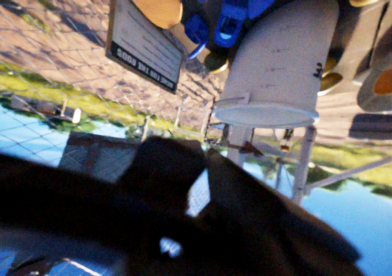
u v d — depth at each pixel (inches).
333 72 20.52
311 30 12.27
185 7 14.81
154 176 2.03
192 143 2.86
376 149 178.78
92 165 24.45
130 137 1318.70
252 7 11.22
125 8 14.25
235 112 21.19
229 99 13.12
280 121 18.00
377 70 16.78
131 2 14.57
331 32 13.00
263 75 12.33
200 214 2.36
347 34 15.43
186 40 18.56
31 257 23.26
